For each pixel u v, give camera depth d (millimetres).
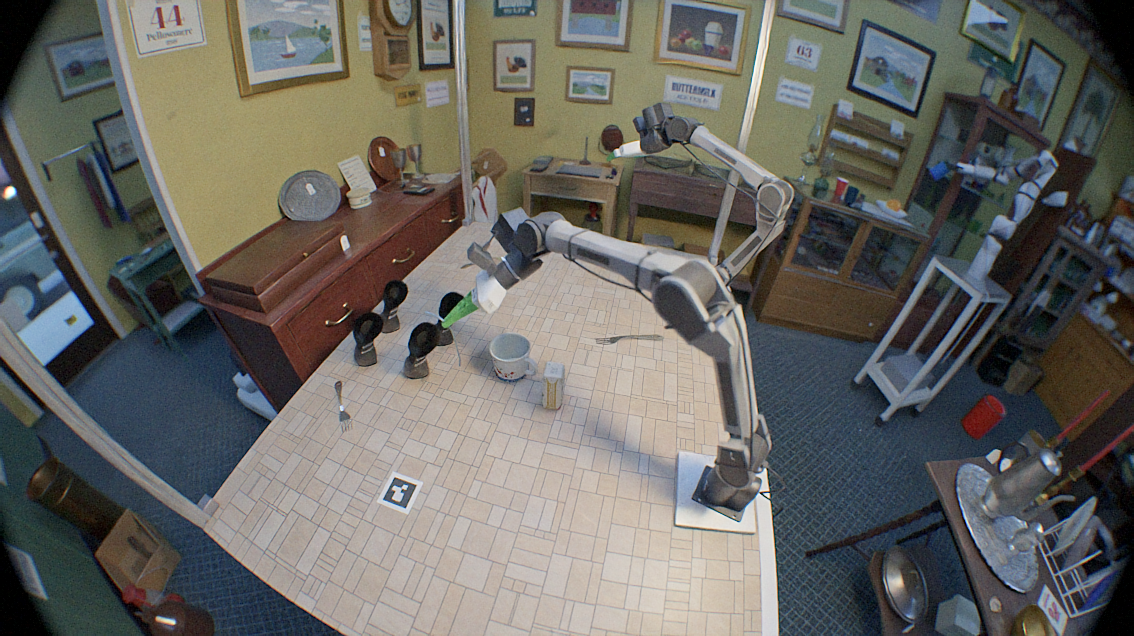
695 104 1903
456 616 396
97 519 613
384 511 510
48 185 857
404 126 1600
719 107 1875
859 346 2130
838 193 1808
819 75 1569
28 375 139
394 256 1188
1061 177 1044
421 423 662
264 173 910
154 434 1168
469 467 598
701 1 1496
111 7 248
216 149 705
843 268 1874
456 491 558
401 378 749
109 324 1532
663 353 863
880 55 1346
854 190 1626
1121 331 972
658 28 1653
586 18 1706
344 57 1050
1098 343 1087
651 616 410
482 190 2028
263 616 750
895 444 1463
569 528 522
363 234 1064
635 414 714
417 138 1740
